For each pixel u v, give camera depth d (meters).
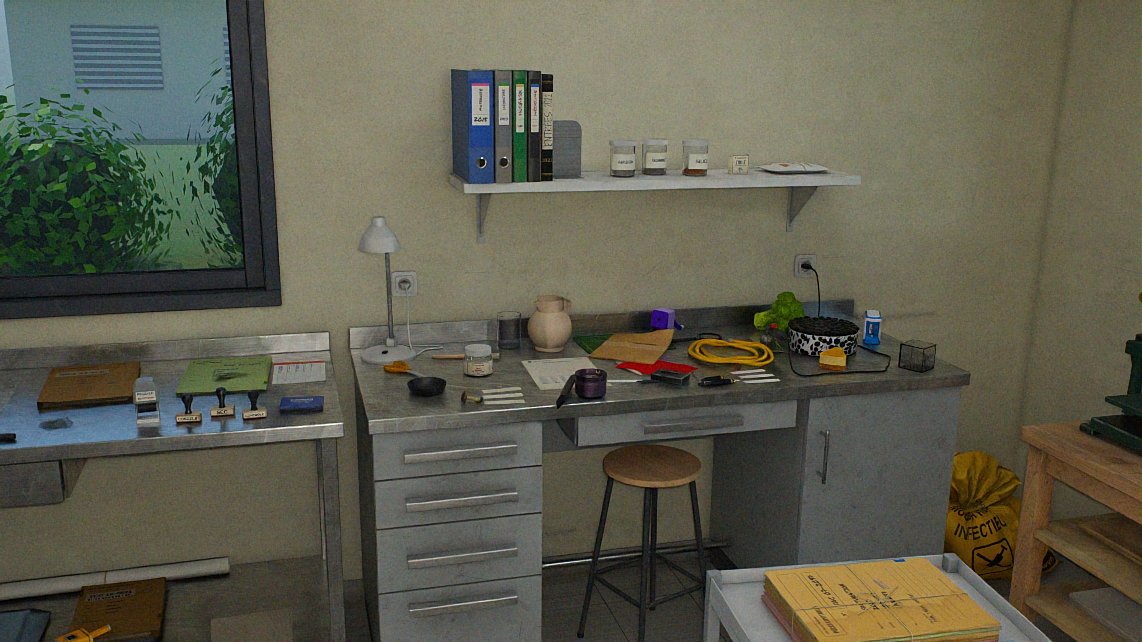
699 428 2.911
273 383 2.922
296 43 3.053
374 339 3.311
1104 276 3.654
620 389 2.933
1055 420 3.929
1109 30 3.570
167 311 3.140
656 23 3.332
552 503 3.652
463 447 2.751
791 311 3.478
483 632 2.922
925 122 3.684
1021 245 3.923
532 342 3.401
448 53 3.178
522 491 2.848
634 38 3.324
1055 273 3.886
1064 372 3.869
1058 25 3.734
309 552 3.452
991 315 3.964
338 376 3.332
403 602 2.832
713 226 3.560
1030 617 3.309
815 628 1.682
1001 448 4.135
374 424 2.665
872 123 3.628
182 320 3.158
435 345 3.335
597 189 3.121
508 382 2.982
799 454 3.102
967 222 3.833
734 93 3.462
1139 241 3.496
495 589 2.899
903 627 1.691
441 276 3.344
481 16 3.178
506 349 3.316
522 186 3.056
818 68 3.522
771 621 1.810
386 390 2.896
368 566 3.146
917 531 3.253
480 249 3.357
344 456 3.403
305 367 3.076
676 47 3.369
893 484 3.183
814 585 1.822
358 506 3.459
